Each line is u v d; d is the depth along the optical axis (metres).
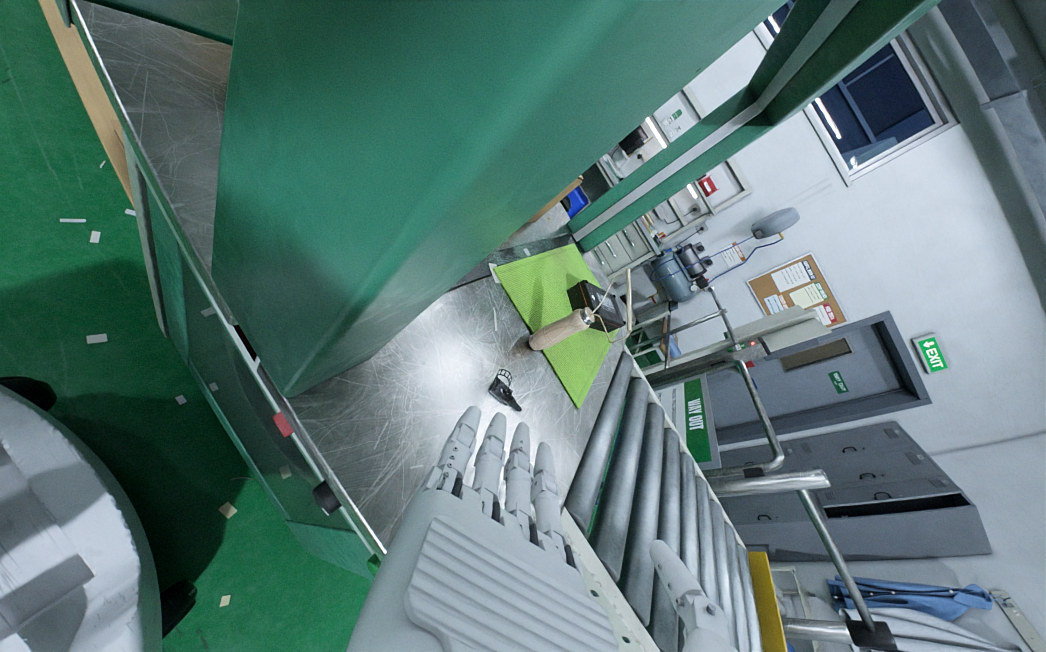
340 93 0.066
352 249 0.083
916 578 1.704
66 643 0.243
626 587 0.341
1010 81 1.283
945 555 1.686
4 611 0.245
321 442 0.176
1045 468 1.682
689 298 2.599
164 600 0.396
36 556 0.275
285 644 0.551
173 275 0.358
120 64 0.176
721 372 3.119
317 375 0.154
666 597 0.372
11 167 0.534
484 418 0.279
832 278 2.277
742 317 2.697
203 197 0.184
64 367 0.498
